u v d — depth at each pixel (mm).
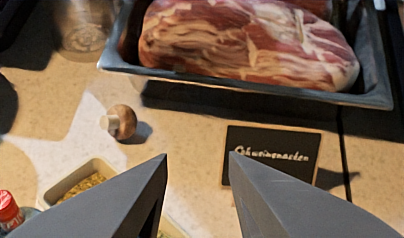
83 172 432
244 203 123
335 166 495
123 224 89
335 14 670
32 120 509
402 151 514
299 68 506
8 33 560
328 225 83
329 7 617
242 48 505
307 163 448
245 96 505
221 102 523
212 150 498
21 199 446
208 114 532
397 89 561
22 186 455
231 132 437
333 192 473
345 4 655
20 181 458
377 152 511
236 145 442
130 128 480
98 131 505
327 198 97
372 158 505
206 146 501
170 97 529
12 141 489
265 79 506
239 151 445
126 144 496
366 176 489
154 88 517
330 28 561
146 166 127
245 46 506
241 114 535
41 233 82
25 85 543
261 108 523
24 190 452
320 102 495
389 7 582
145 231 121
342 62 518
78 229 84
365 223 84
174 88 511
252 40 507
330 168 493
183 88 508
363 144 517
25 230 83
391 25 558
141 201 106
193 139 506
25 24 615
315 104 500
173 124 518
